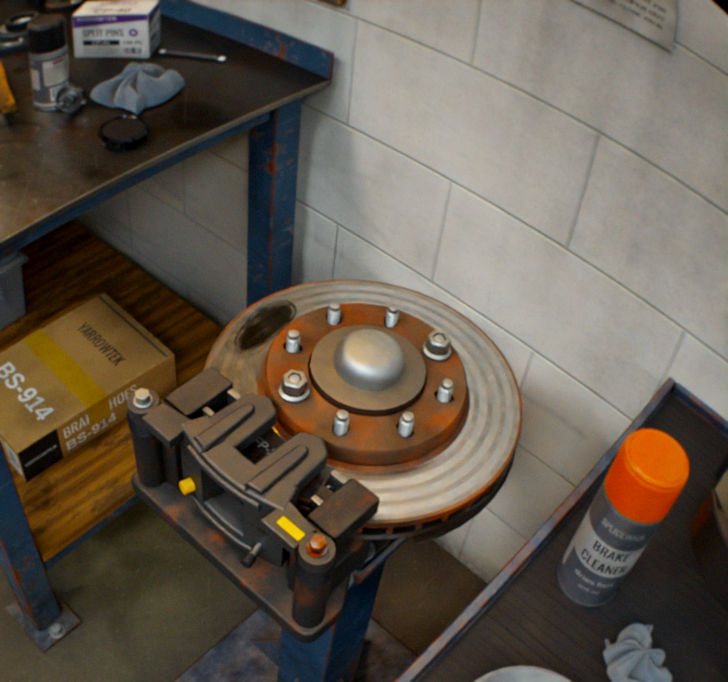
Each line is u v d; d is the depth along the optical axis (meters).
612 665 0.770
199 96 1.172
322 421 0.860
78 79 1.212
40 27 1.027
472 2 0.963
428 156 1.210
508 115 1.056
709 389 1.072
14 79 1.223
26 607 1.580
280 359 0.906
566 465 1.387
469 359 0.950
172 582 1.738
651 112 0.881
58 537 1.525
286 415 0.864
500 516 1.600
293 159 1.332
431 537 0.865
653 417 0.973
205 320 1.849
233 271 1.773
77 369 1.636
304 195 1.469
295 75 1.220
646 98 0.872
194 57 1.254
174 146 1.087
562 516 0.870
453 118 1.129
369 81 1.194
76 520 1.547
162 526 1.814
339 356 0.874
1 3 1.472
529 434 1.413
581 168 1.024
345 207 1.413
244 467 0.802
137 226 1.945
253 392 0.910
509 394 0.922
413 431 0.857
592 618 0.816
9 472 1.294
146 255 1.995
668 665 0.785
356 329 0.922
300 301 0.993
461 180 1.194
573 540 0.804
